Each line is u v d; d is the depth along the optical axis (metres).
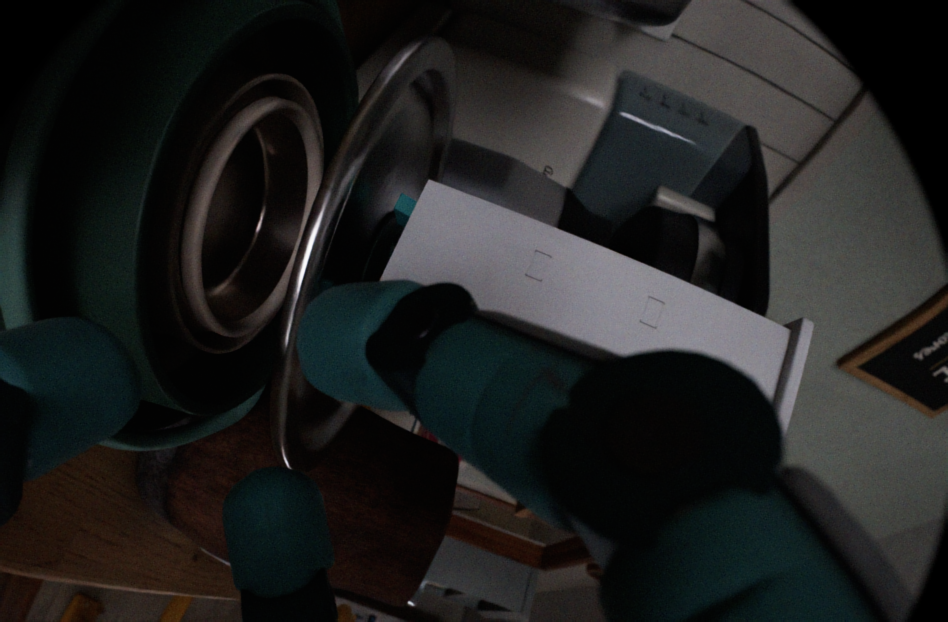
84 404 0.059
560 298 0.131
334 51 0.174
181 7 0.108
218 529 0.241
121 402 0.066
